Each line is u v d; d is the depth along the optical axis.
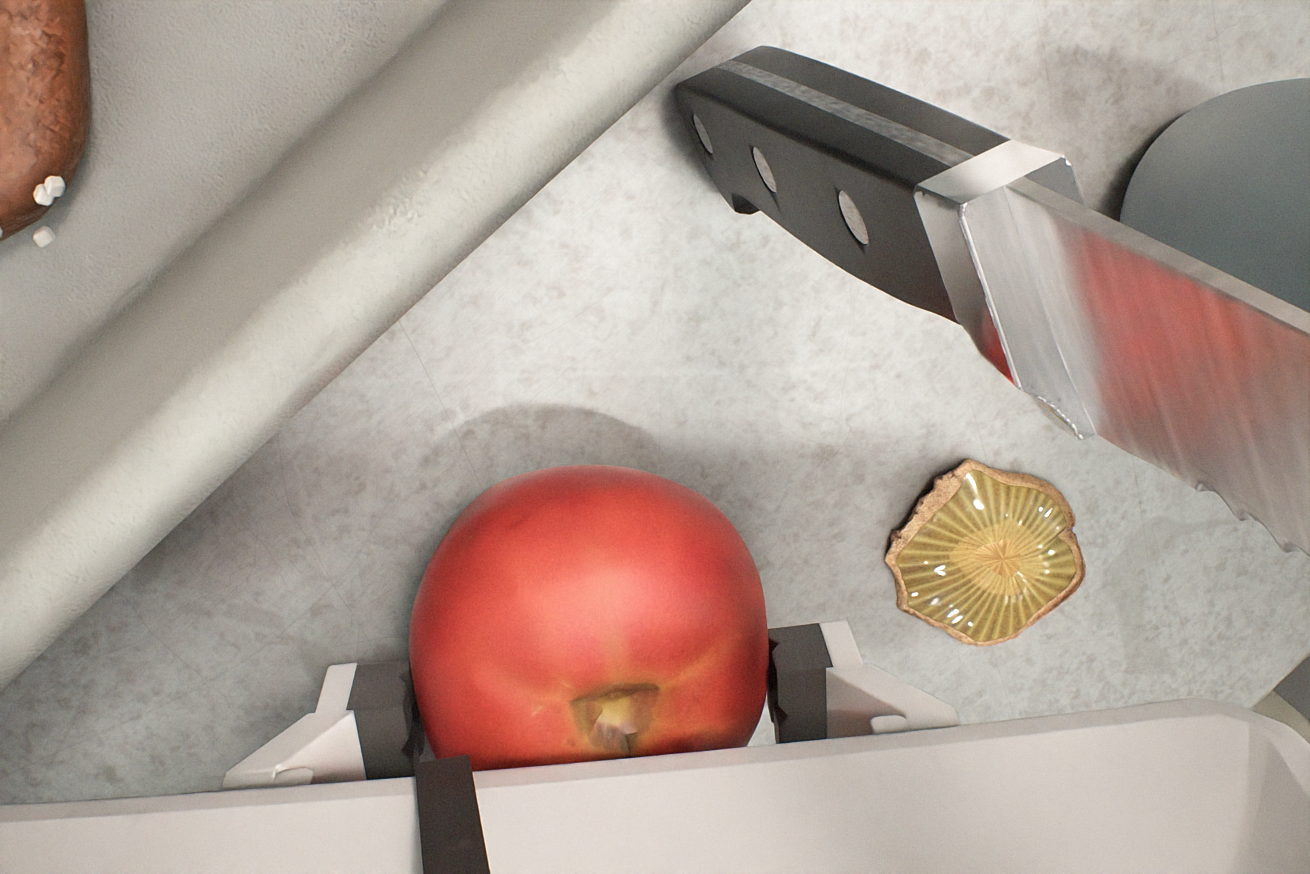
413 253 0.151
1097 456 0.286
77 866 0.178
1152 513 0.294
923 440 0.275
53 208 0.214
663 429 0.262
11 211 0.197
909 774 0.186
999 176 0.138
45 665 0.251
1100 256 0.121
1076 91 0.258
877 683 0.222
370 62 0.215
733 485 0.269
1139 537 0.295
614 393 0.258
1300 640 0.315
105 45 0.208
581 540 0.214
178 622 0.254
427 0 0.215
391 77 0.203
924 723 0.210
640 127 0.243
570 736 0.217
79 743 0.257
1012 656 0.298
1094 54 0.256
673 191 0.248
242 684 0.261
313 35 0.214
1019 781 0.183
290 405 0.156
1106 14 0.254
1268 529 0.115
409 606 0.263
